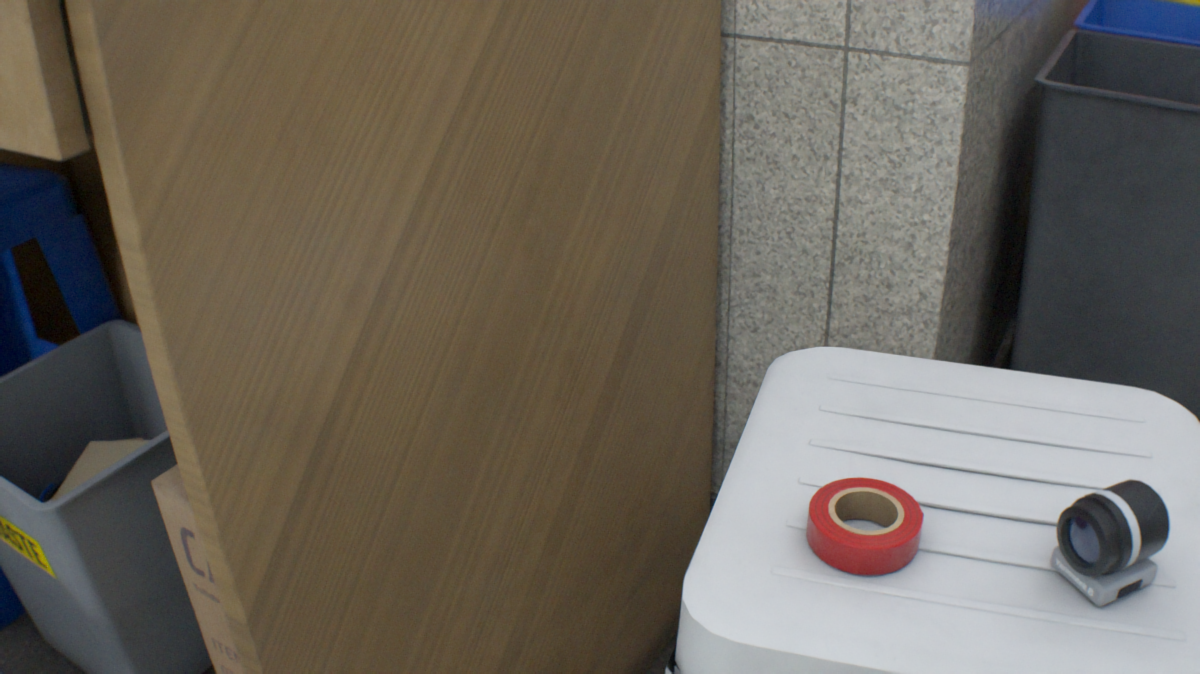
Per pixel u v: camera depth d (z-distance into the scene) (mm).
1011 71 935
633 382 822
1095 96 871
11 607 1069
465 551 661
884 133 806
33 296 1403
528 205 634
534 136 622
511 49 581
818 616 454
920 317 858
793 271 907
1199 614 433
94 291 1132
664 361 865
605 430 798
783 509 526
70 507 803
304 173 466
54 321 1443
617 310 769
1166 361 945
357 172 496
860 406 610
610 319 763
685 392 920
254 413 472
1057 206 939
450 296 586
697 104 809
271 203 452
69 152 377
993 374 632
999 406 602
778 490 540
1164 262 903
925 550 491
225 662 896
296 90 449
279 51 434
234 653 874
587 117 670
